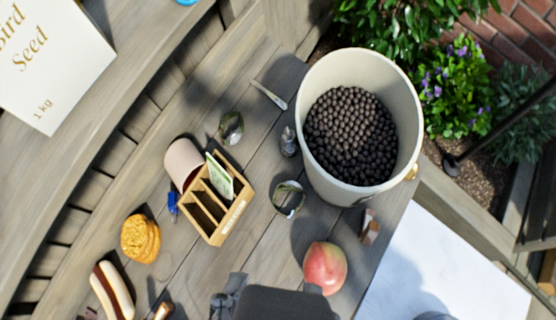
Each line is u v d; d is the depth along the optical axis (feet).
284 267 1.544
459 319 1.355
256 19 1.883
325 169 1.320
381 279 1.635
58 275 1.341
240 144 1.846
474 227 2.757
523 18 2.433
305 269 1.350
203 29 2.022
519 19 2.483
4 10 0.489
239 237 1.639
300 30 3.486
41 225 0.716
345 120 1.385
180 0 0.875
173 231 1.710
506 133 2.574
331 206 1.621
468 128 2.915
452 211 2.924
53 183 0.732
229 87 2.017
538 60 2.556
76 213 1.697
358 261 1.494
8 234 0.699
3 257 0.674
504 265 3.600
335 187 1.086
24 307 1.528
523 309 1.389
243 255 1.600
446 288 1.545
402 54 2.868
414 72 2.936
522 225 2.919
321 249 1.342
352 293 1.443
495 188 2.992
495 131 2.244
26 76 0.626
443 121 3.204
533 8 2.265
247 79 2.016
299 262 1.542
